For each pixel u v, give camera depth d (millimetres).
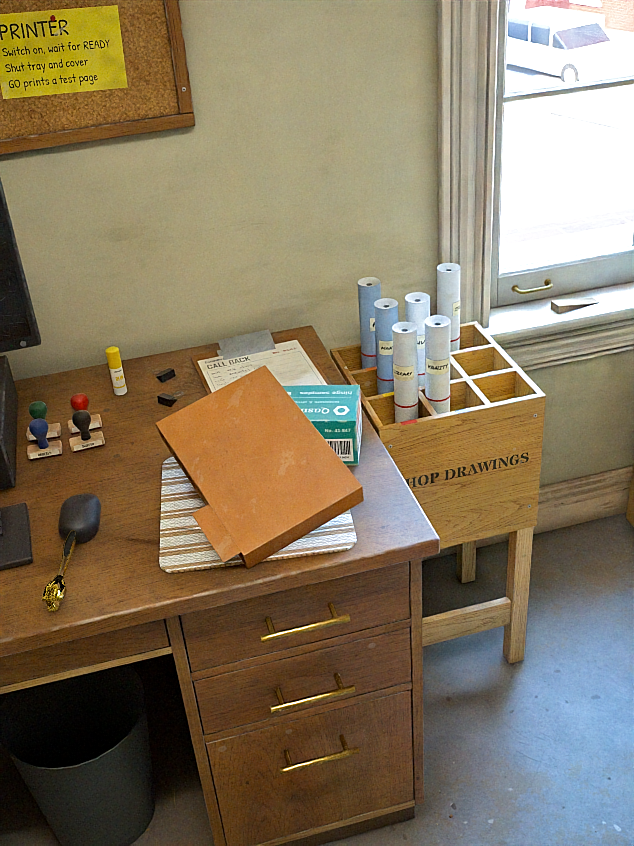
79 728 1973
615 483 2578
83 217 1852
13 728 1823
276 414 1533
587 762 1972
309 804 1749
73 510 1510
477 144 1970
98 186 1829
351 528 1476
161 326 2013
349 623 1534
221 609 1447
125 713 1946
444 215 2022
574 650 2230
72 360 2000
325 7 1767
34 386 1927
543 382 2358
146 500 1580
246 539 1401
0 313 1619
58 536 1517
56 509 1577
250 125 1844
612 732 2030
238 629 1477
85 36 1675
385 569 1493
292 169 1912
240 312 2045
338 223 1998
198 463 1491
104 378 1934
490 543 2561
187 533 1493
